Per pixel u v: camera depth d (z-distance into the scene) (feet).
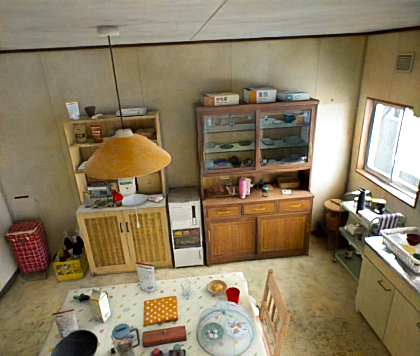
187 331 6.068
